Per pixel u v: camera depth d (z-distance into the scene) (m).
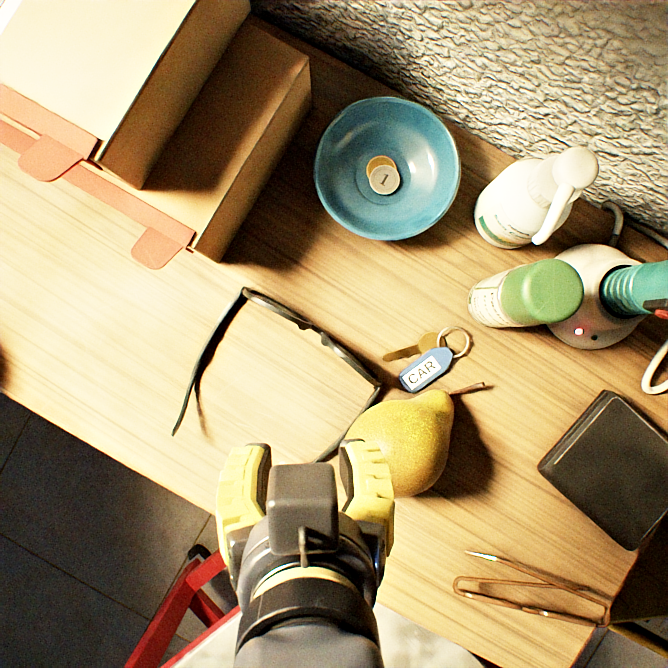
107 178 0.391
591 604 0.492
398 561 0.490
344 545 0.195
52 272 0.483
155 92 0.334
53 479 1.348
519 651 0.493
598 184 0.476
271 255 0.483
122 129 0.323
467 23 0.367
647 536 0.474
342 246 0.483
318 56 0.479
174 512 1.351
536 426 0.488
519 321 0.386
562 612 0.492
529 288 0.347
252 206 0.479
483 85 0.429
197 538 1.355
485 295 0.427
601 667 1.365
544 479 0.489
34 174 0.300
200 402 0.486
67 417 0.486
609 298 0.415
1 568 1.353
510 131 0.474
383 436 0.415
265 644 0.154
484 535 0.490
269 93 0.390
